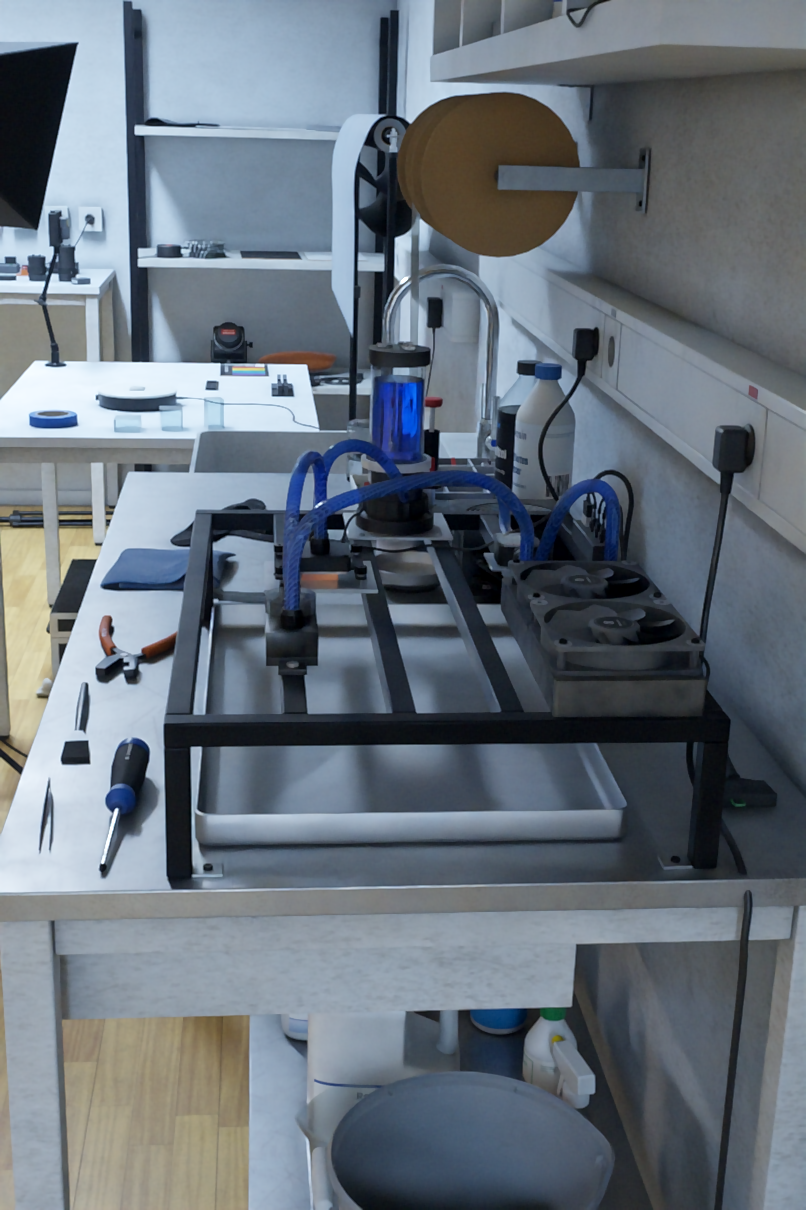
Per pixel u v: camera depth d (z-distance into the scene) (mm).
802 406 1256
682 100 1813
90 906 1182
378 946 1234
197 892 1187
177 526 2214
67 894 1177
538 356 2741
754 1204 1361
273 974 1308
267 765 1408
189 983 1304
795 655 1435
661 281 1908
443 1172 1689
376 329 5799
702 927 1255
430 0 4434
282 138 5162
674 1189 1852
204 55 5499
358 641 1746
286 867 1225
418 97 4764
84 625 1781
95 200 5616
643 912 1246
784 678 1465
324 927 1225
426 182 2011
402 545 2023
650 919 1249
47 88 3233
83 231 5542
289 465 3115
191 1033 2575
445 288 3580
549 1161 1642
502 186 1968
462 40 2029
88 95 5505
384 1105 1643
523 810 1268
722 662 1660
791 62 1255
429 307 3630
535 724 1190
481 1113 1676
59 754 1426
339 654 1702
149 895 1184
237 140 5597
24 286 5104
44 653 4336
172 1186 2208
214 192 5644
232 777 1381
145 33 5460
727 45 1031
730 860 1258
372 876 1214
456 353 3864
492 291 2874
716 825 1230
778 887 1231
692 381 1556
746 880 1227
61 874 1203
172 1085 2436
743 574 1588
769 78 1506
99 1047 2529
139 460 3568
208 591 1799
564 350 2198
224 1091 2425
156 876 1205
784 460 1285
